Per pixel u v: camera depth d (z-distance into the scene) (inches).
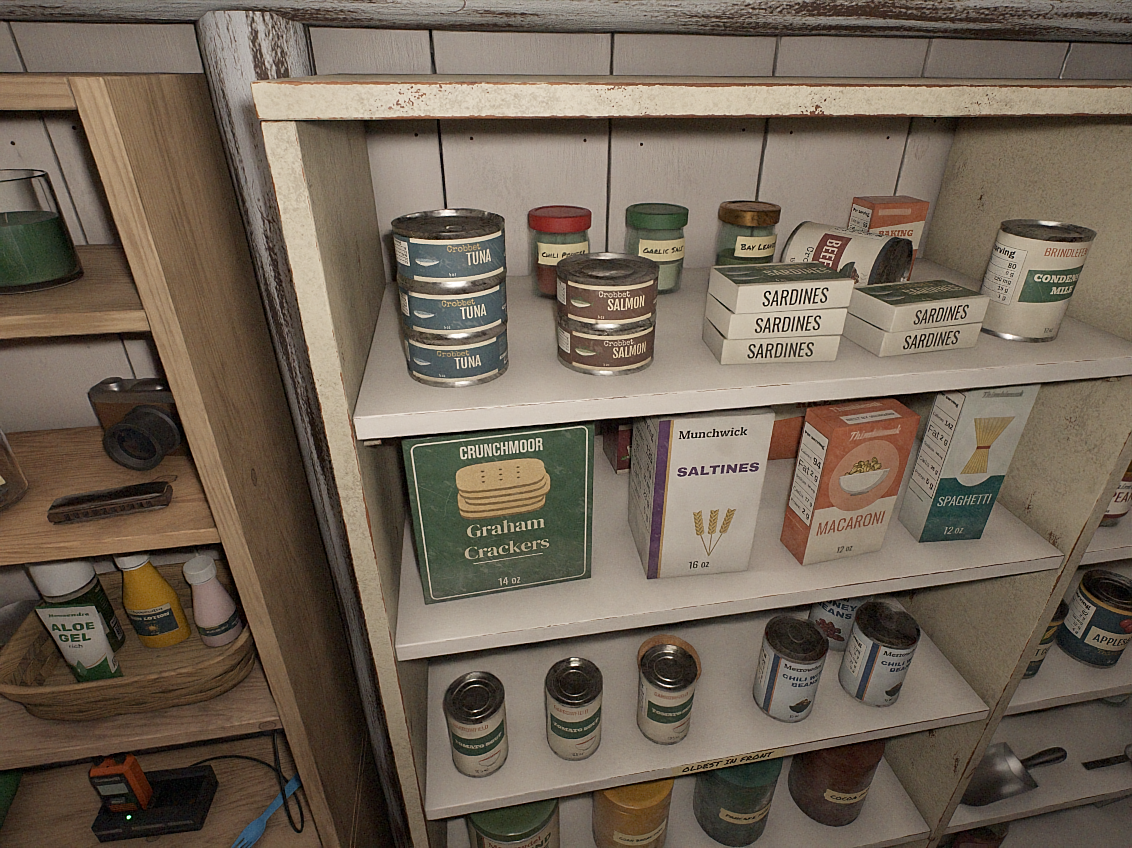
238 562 25.02
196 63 25.15
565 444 22.93
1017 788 39.98
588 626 24.46
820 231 27.48
